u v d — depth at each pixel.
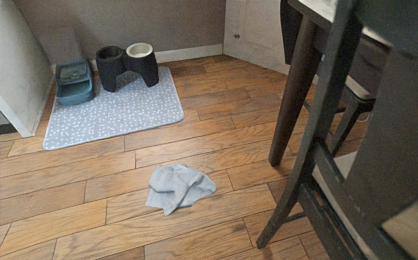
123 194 1.139
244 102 1.622
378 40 0.526
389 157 0.349
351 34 0.386
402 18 0.270
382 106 0.331
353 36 0.390
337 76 0.440
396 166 0.342
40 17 1.584
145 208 1.089
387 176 0.362
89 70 1.688
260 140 1.378
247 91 1.709
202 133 1.417
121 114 1.527
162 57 1.960
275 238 0.999
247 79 1.815
